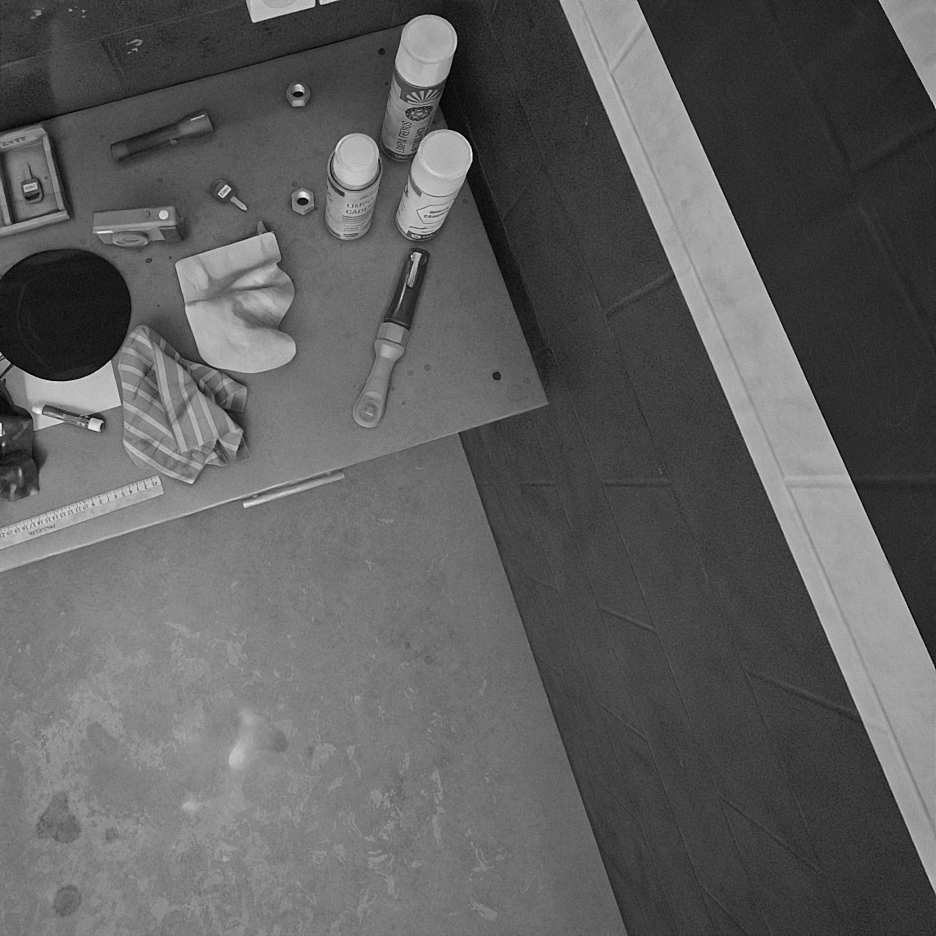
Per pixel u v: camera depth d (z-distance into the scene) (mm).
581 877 1608
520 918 1590
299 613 1725
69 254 1010
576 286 909
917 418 469
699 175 614
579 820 1632
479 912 1593
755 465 652
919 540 495
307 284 1009
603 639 1188
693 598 840
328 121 1062
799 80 484
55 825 1627
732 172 573
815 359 542
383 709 1680
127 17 910
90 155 1050
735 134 558
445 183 831
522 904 1596
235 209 1033
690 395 724
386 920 1589
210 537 1762
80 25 899
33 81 976
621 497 958
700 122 593
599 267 835
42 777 1648
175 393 930
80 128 1059
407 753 1661
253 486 950
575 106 785
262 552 1755
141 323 996
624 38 663
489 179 1101
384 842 1622
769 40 499
